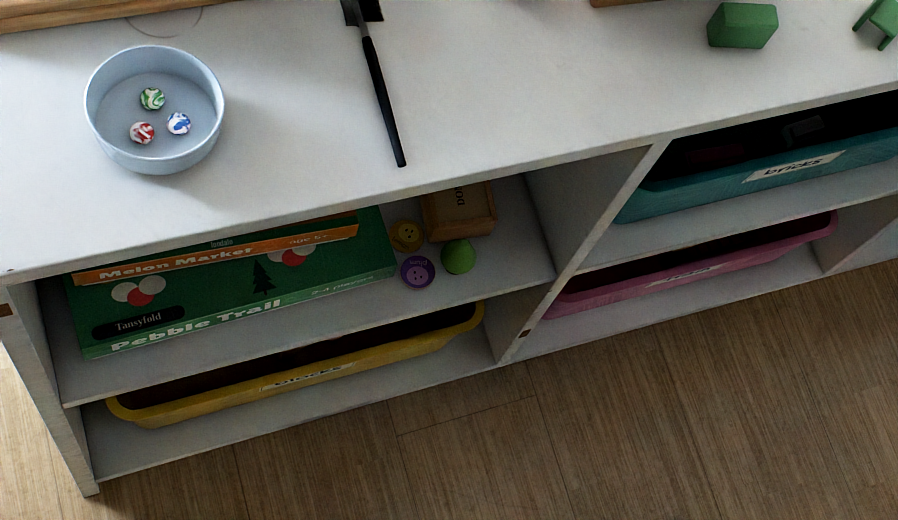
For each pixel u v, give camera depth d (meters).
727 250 1.795
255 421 1.547
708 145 1.440
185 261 1.161
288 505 1.596
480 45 0.992
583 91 1.000
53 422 1.205
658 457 1.740
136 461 1.498
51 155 0.875
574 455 1.711
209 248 1.151
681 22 1.049
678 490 1.730
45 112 0.885
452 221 1.282
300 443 1.627
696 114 1.019
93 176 0.877
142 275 1.174
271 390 1.515
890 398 1.865
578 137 0.984
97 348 1.151
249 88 0.929
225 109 0.919
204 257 1.164
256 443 1.614
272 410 1.557
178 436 1.520
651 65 1.026
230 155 0.907
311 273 1.216
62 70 0.900
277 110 0.928
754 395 1.811
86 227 0.863
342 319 1.261
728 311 1.851
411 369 1.619
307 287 1.210
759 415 1.802
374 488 1.629
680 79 1.028
